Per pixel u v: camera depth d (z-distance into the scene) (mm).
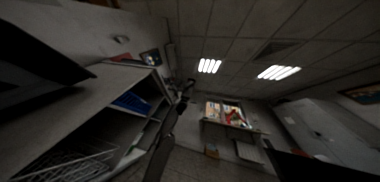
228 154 1643
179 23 1379
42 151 185
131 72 489
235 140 1716
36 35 374
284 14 1013
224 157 1596
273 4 964
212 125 2127
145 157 836
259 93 2585
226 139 1863
